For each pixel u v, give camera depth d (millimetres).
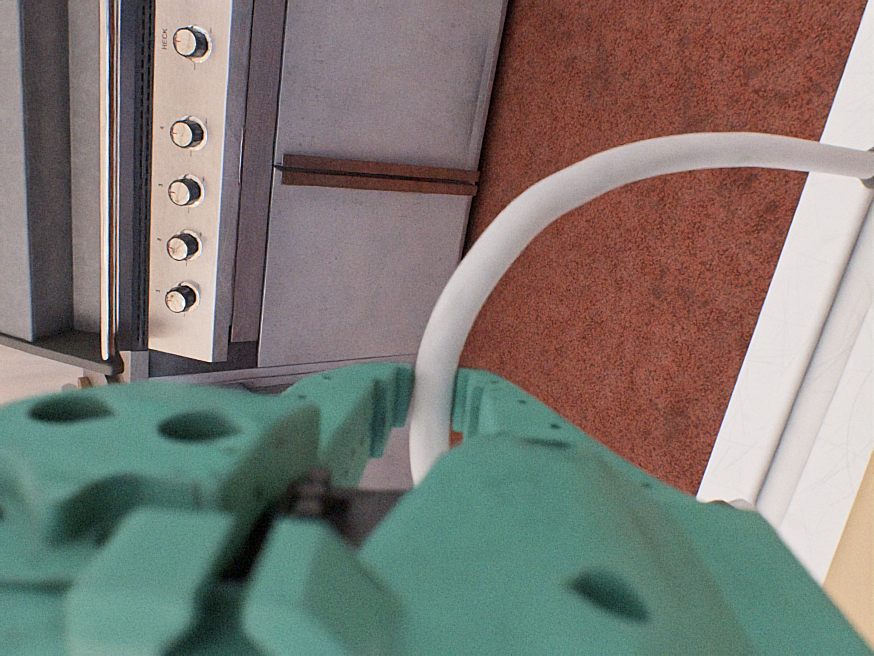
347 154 1558
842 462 230
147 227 1376
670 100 1330
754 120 1190
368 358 1811
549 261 1638
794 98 1130
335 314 1703
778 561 54
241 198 1467
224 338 1449
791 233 240
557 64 1577
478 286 116
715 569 53
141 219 1364
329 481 54
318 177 1506
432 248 1786
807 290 237
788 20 1130
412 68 1563
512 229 118
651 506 56
